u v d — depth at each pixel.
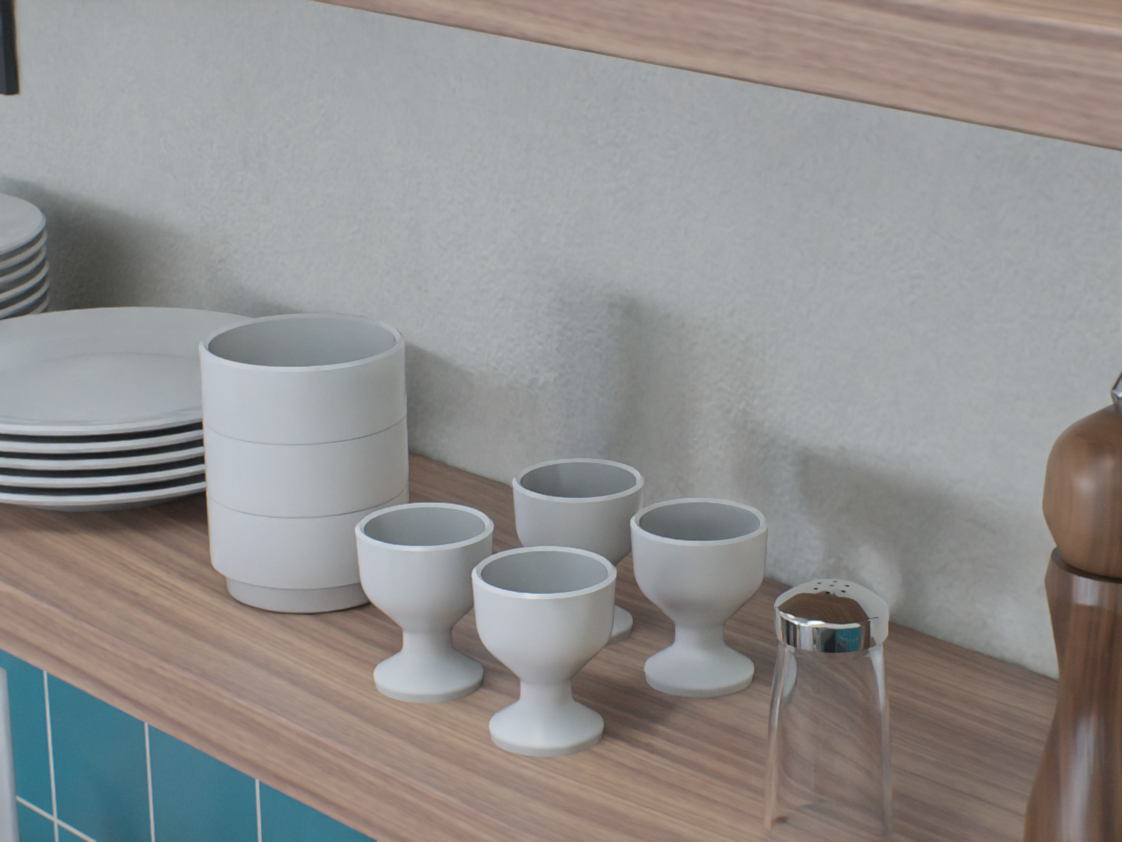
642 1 0.818
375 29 1.286
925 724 1.024
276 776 1.046
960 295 1.061
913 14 0.744
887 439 1.104
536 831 0.945
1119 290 1.006
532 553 1.023
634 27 0.823
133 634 1.115
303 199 1.353
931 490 1.092
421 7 0.893
